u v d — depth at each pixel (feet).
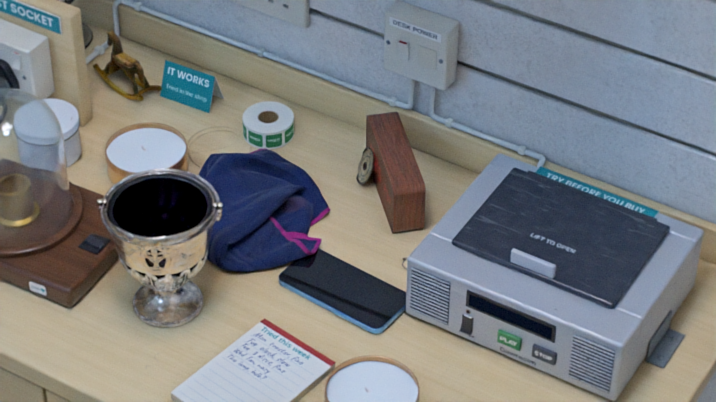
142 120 7.535
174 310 6.634
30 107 7.285
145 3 7.855
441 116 7.291
